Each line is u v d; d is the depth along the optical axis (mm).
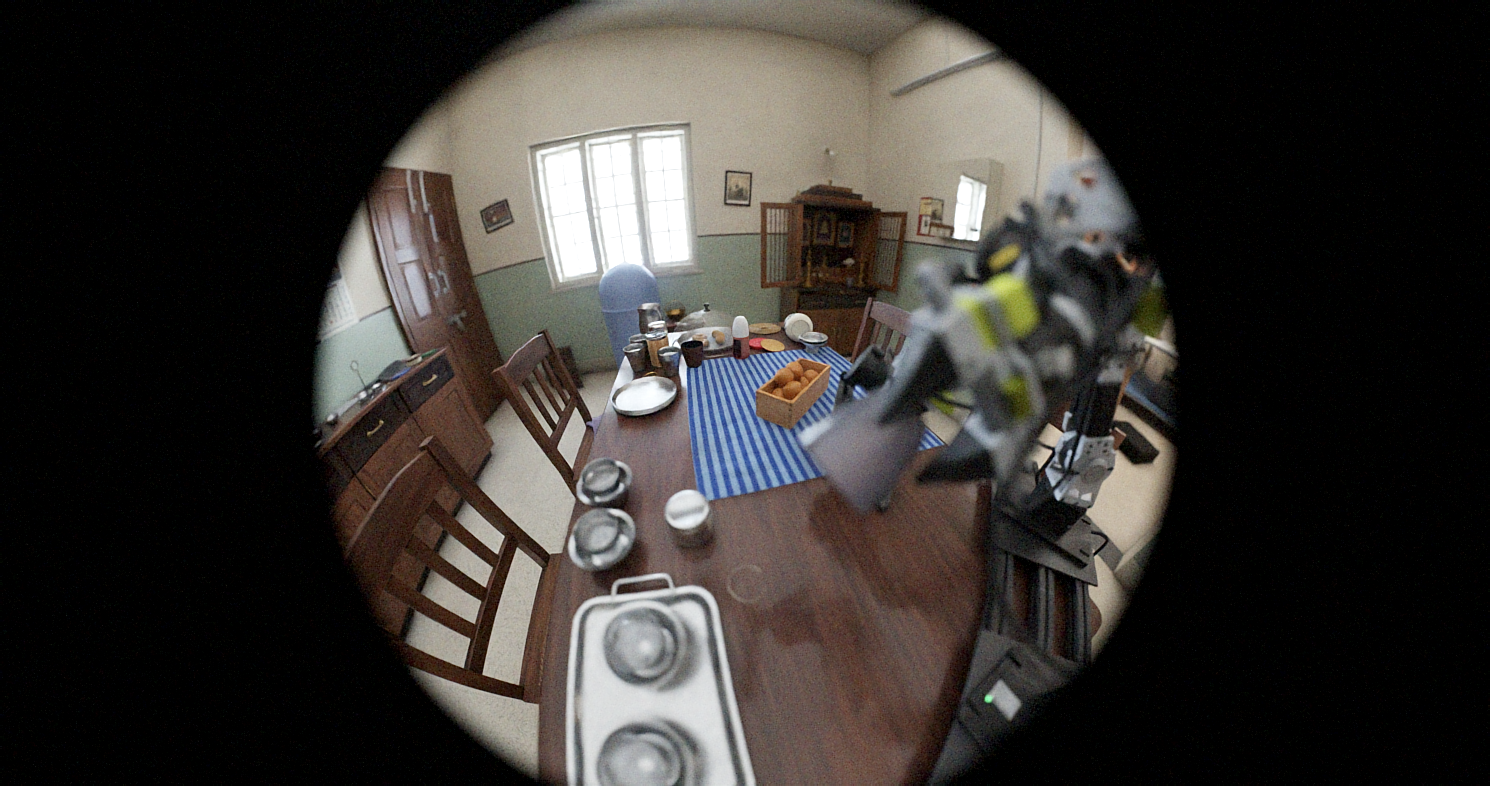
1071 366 121
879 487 175
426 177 1045
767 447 604
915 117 1437
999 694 158
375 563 195
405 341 1153
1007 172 1007
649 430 665
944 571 342
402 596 220
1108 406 208
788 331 1097
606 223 2055
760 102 1705
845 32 1233
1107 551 764
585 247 2185
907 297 2144
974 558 349
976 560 345
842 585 348
